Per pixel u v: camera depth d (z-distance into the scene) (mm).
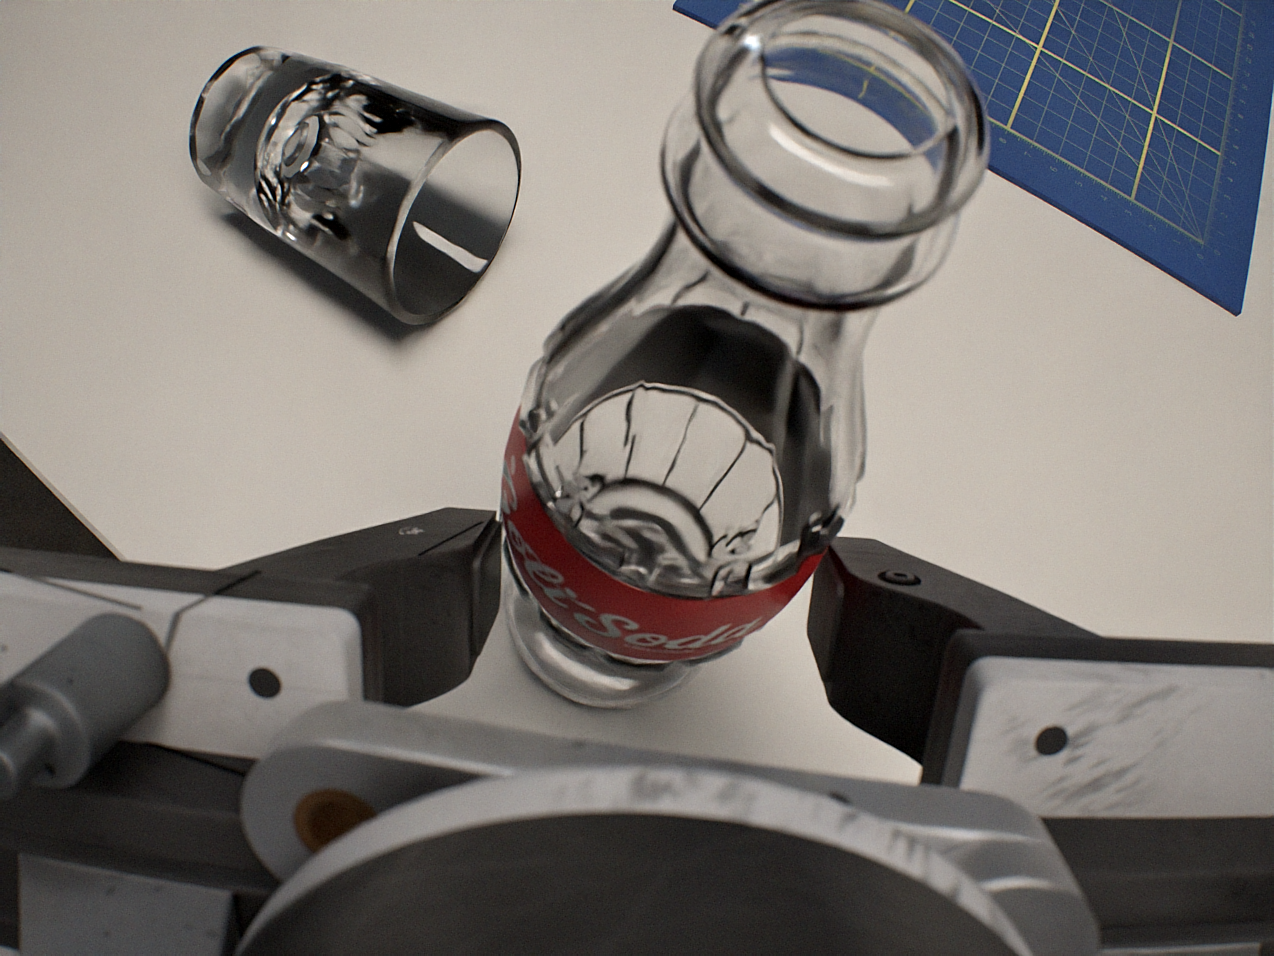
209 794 70
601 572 117
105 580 77
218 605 74
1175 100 318
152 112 259
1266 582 253
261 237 248
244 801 56
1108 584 245
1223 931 67
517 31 287
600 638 135
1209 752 72
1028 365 267
